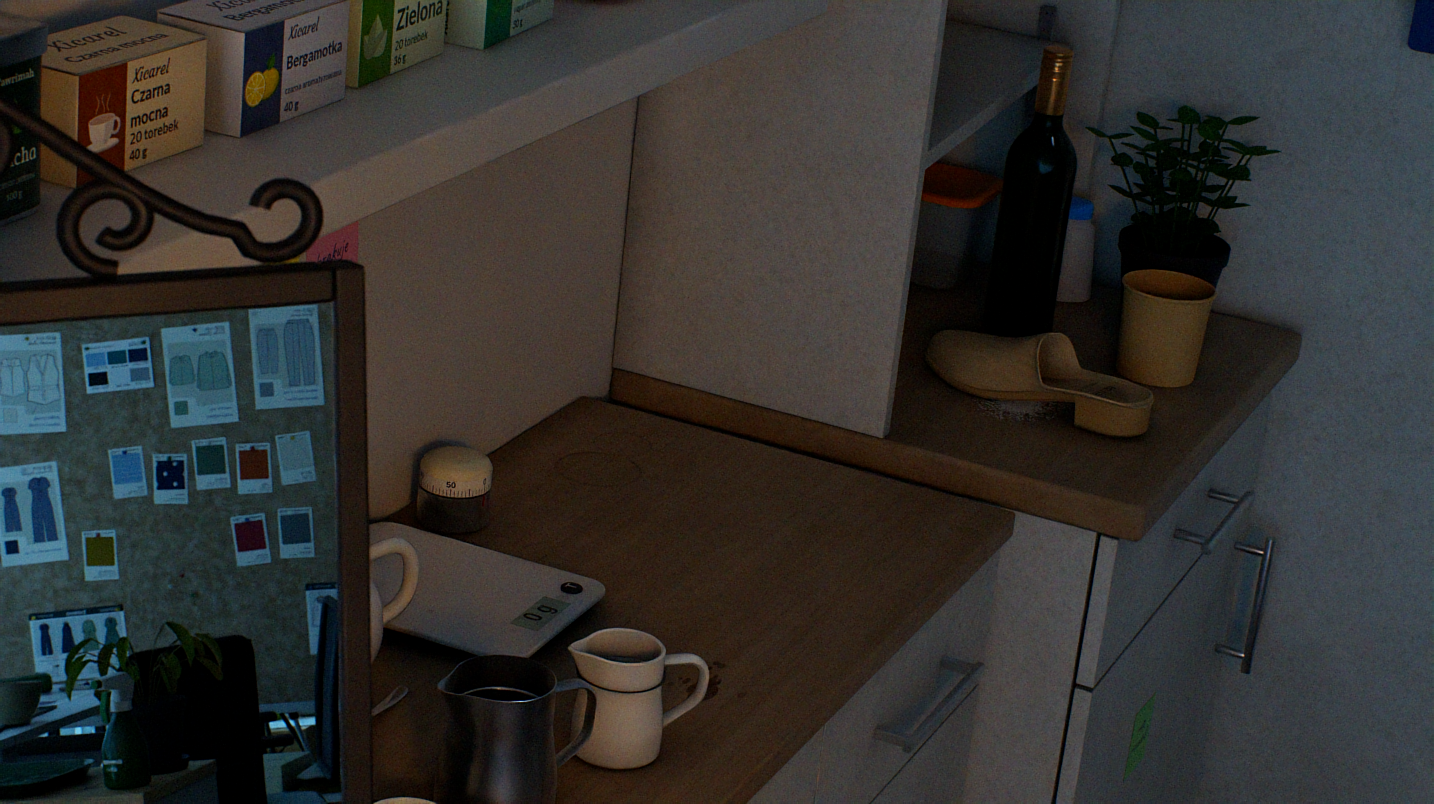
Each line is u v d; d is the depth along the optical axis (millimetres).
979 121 2887
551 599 2291
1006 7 3152
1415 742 3280
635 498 2544
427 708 2136
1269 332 3129
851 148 2639
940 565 2478
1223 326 3131
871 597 2402
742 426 2769
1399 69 3060
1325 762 3334
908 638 2384
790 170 2671
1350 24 3068
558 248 2640
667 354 2785
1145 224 3048
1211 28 3133
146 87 1738
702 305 2753
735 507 2549
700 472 2616
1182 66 3160
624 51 2140
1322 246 3153
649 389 2801
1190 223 3039
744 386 2760
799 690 2228
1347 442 3208
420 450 2482
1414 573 3220
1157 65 3171
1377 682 3278
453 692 1976
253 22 1825
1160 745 3080
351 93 1956
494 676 2004
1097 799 2845
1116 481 2676
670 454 2649
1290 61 3107
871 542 2509
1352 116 3097
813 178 2664
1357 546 3239
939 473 2695
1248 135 3151
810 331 2712
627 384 2810
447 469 2412
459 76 2026
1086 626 2685
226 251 1687
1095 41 3121
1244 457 3117
